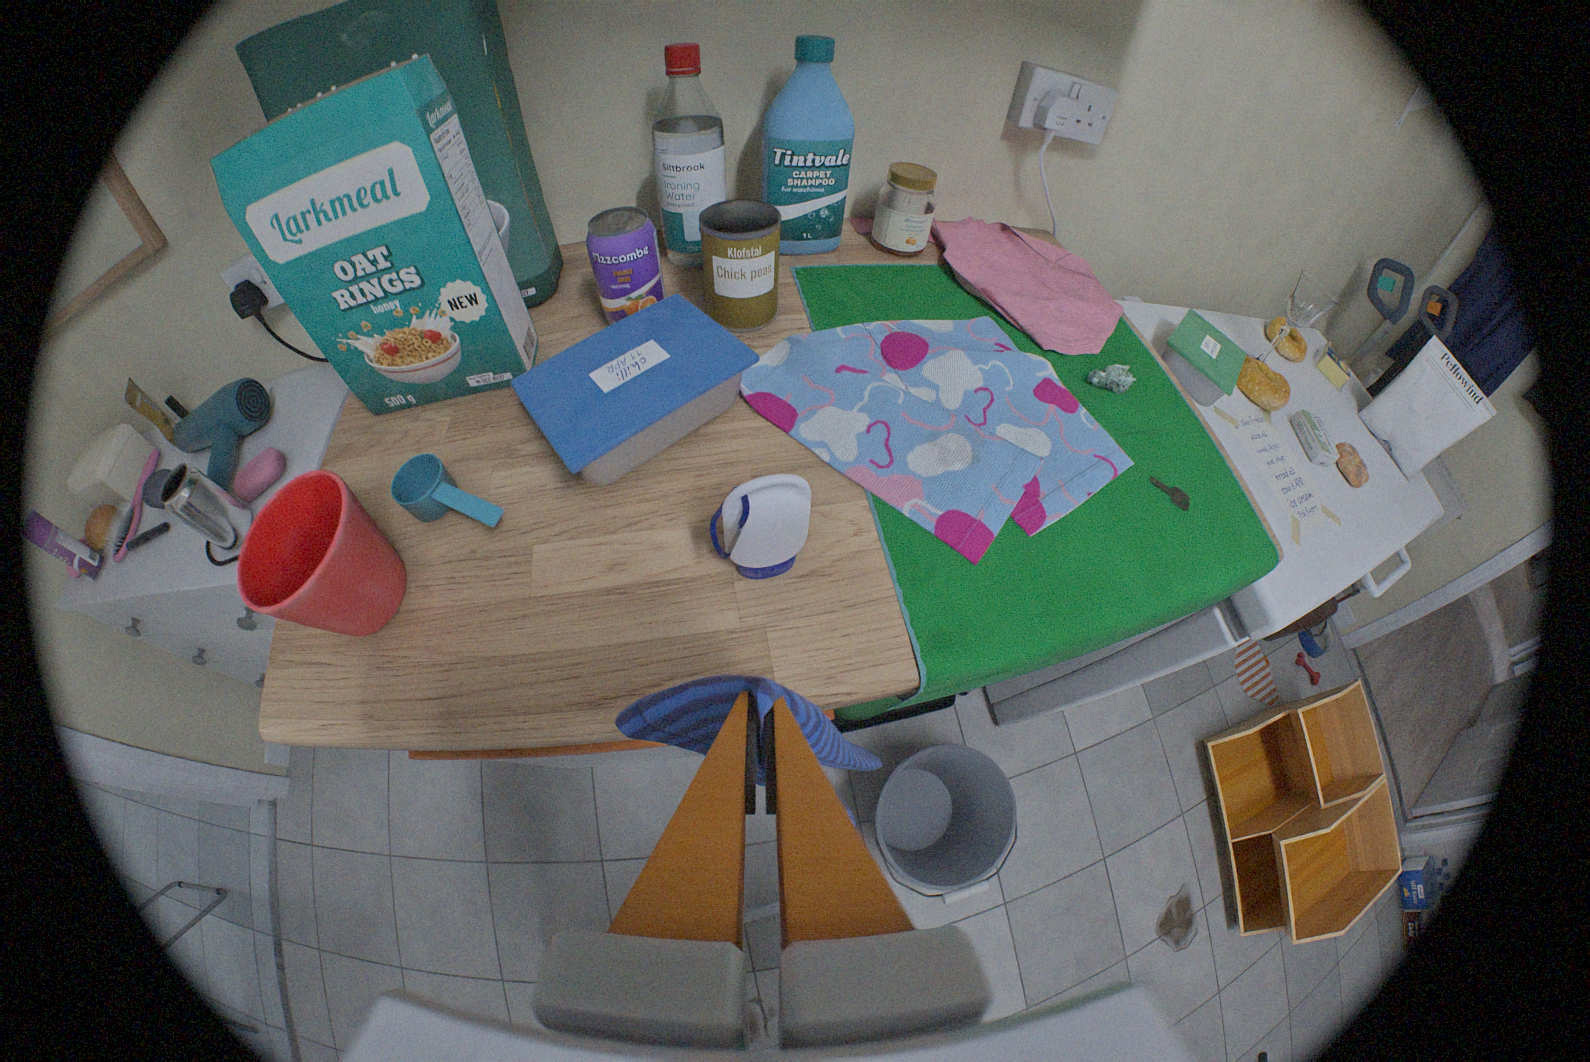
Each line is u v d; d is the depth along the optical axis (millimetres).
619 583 327
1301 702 923
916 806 1012
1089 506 379
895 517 364
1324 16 255
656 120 452
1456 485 722
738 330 464
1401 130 366
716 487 372
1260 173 536
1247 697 1130
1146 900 849
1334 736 827
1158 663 582
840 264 542
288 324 499
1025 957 805
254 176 177
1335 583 413
